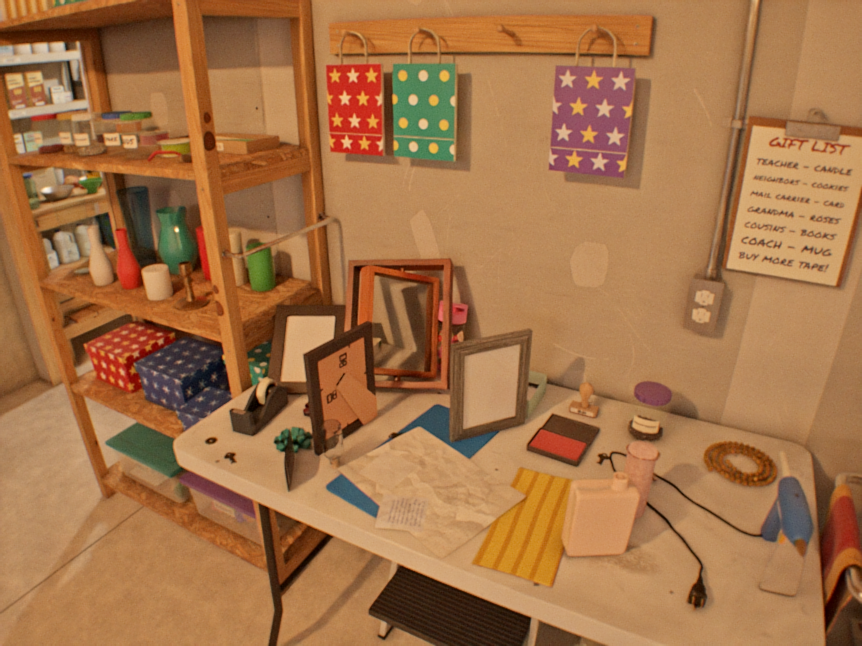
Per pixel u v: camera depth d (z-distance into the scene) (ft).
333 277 5.274
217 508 5.838
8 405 8.581
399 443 3.870
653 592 2.752
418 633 4.395
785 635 2.470
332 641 5.104
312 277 5.204
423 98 3.987
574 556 2.985
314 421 3.658
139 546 6.086
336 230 5.049
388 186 4.629
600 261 4.046
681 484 3.474
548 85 3.747
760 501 3.304
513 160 4.063
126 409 5.649
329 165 4.819
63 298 9.670
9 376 8.895
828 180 3.122
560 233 4.109
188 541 6.185
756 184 3.322
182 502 6.292
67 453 7.539
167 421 5.471
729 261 3.566
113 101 5.804
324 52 4.426
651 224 3.783
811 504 3.254
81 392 5.959
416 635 4.419
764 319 3.656
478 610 4.573
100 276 5.290
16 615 5.144
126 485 6.519
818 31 2.914
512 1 3.637
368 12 4.127
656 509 3.263
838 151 3.041
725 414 4.028
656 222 3.762
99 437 7.893
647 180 3.687
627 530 2.898
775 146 3.193
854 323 3.393
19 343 8.962
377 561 5.986
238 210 5.522
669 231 3.744
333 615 5.365
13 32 4.765
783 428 3.857
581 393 4.109
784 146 3.170
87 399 8.790
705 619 2.589
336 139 4.448
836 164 3.071
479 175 4.228
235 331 4.327
